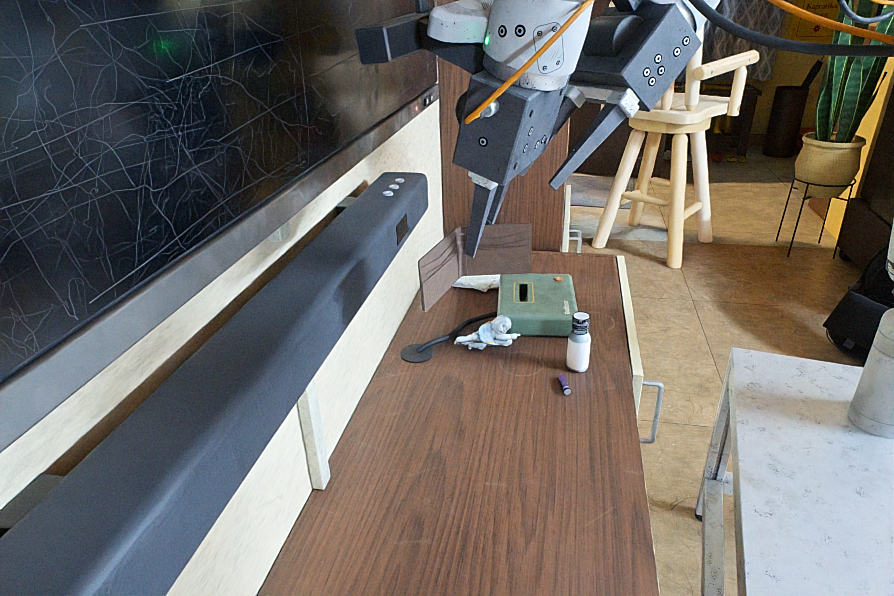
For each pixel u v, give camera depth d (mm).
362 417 909
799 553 782
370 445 852
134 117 283
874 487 878
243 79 375
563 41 427
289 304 520
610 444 839
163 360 468
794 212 3234
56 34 238
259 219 405
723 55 4250
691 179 3828
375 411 921
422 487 777
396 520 730
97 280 267
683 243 2899
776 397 1073
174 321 479
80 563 287
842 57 2359
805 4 4016
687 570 1291
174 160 314
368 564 675
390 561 678
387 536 709
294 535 715
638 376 988
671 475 1541
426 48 492
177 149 316
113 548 296
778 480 896
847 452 944
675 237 2614
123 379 426
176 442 363
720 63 2287
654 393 1850
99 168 264
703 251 2806
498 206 566
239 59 369
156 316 308
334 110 522
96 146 262
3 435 226
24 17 224
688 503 1457
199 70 330
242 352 452
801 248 2802
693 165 2736
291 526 726
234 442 391
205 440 367
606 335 1099
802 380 1116
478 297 1249
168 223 313
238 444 396
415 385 978
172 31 306
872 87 2431
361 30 458
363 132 602
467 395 950
